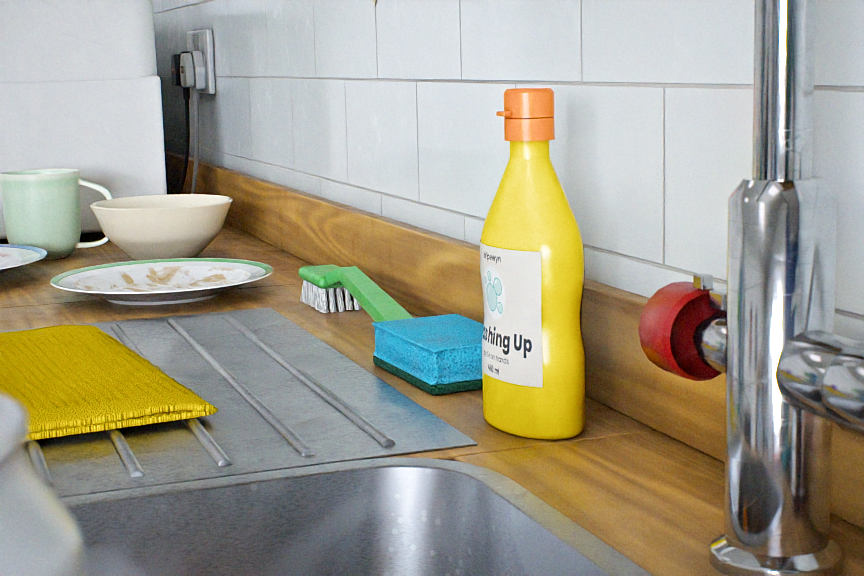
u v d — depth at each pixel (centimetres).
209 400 86.3
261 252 153.8
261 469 71.4
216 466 72.2
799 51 52.7
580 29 84.6
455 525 70.4
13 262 141.1
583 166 85.7
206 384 90.6
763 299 53.6
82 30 162.7
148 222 142.3
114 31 163.9
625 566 56.7
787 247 53.0
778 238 53.0
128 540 67.3
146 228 142.6
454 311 105.4
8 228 151.1
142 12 165.1
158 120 167.3
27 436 16.7
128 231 143.3
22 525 15.8
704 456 72.3
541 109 75.2
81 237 171.3
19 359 94.4
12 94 161.0
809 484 54.6
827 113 62.4
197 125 190.0
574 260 74.5
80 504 66.5
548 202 74.9
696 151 73.1
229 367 95.5
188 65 187.1
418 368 88.2
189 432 78.9
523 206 75.1
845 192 61.7
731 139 69.9
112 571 67.2
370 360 97.3
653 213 78.0
